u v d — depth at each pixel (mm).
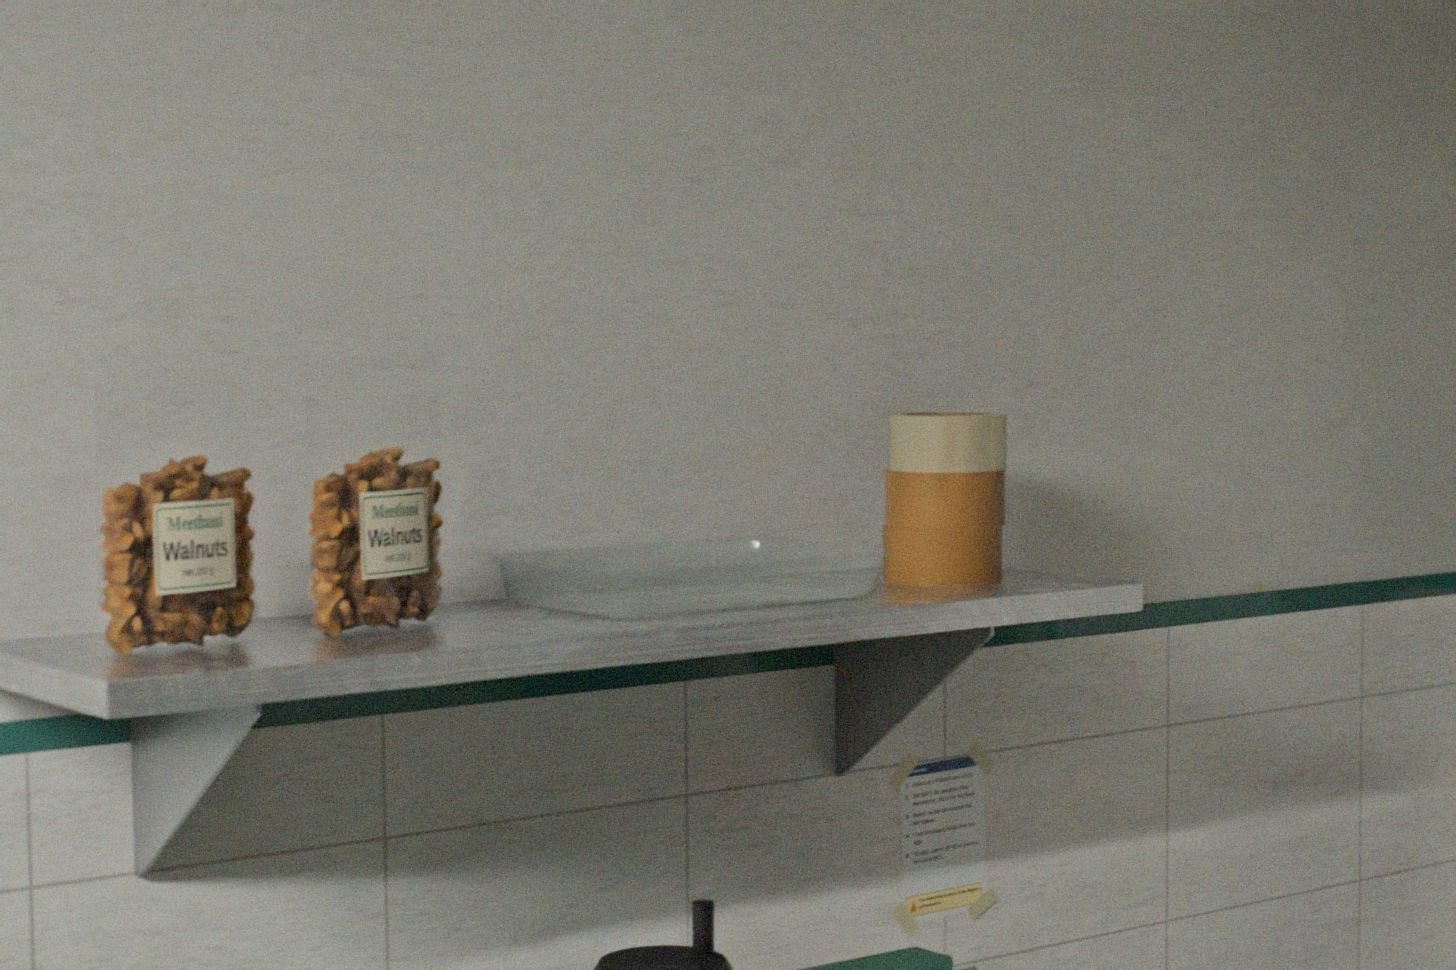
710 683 2327
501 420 2192
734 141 2322
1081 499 2598
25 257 1937
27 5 1928
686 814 2318
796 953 2401
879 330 2432
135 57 1981
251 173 2044
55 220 1950
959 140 2479
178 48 2002
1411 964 2934
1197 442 2693
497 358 2186
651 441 2284
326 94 2079
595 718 2255
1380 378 2861
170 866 2024
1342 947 2860
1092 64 2578
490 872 2199
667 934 2312
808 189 2374
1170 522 2675
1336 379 2817
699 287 2307
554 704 2230
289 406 2074
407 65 2122
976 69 2488
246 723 1845
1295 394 2779
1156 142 2637
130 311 1989
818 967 2172
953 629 2155
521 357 2200
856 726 2390
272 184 2055
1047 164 2549
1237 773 2745
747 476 2348
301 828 2091
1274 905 2790
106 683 1714
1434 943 2956
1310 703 2808
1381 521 2873
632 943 2290
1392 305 2867
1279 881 2793
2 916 1944
